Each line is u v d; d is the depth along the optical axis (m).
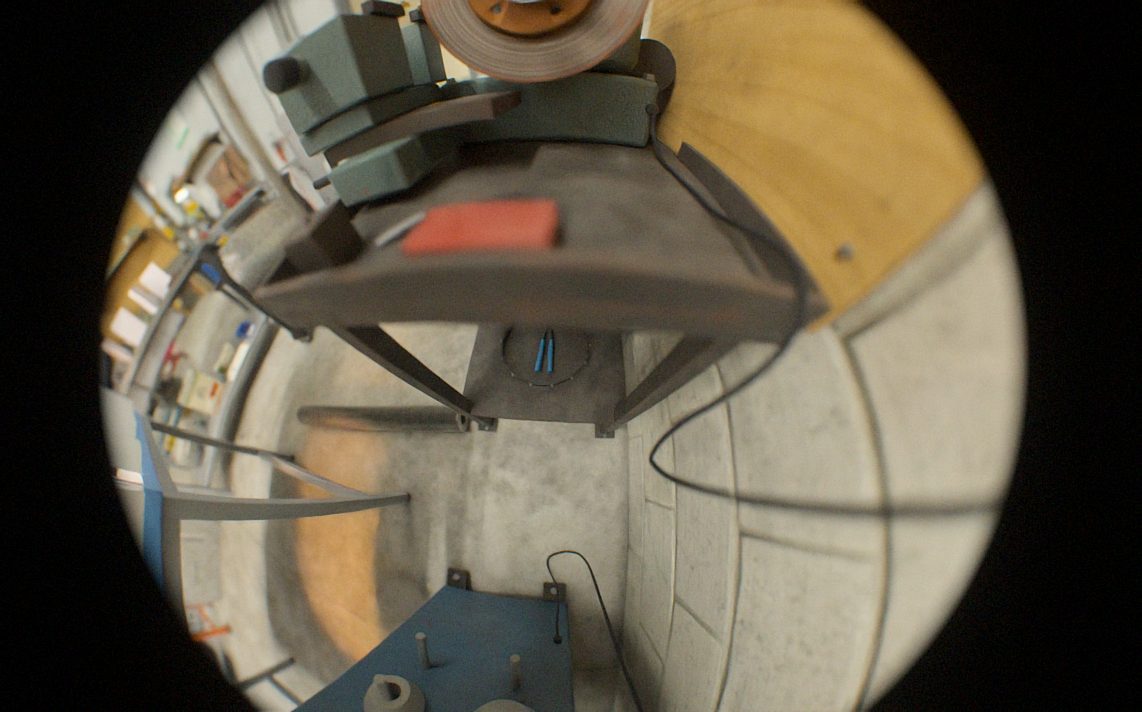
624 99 0.242
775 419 0.206
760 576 0.157
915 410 0.055
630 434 0.801
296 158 0.511
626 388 0.904
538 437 0.840
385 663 0.163
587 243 0.170
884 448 0.075
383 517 0.659
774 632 0.098
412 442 0.809
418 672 0.173
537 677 0.226
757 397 0.241
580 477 0.775
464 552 0.634
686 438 0.417
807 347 0.167
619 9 0.089
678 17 0.149
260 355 0.971
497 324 0.163
